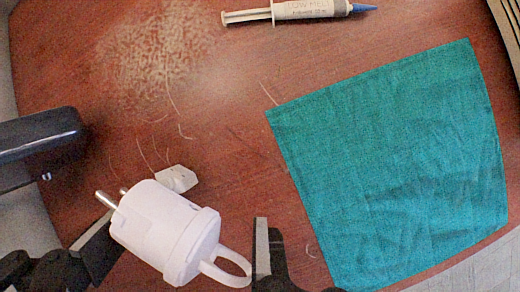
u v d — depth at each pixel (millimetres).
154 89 245
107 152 262
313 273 236
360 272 227
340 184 223
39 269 55
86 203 275
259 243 83
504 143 191
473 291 906
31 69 277
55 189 284
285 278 64
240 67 230
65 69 264
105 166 264
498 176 194
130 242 83
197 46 235
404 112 208
